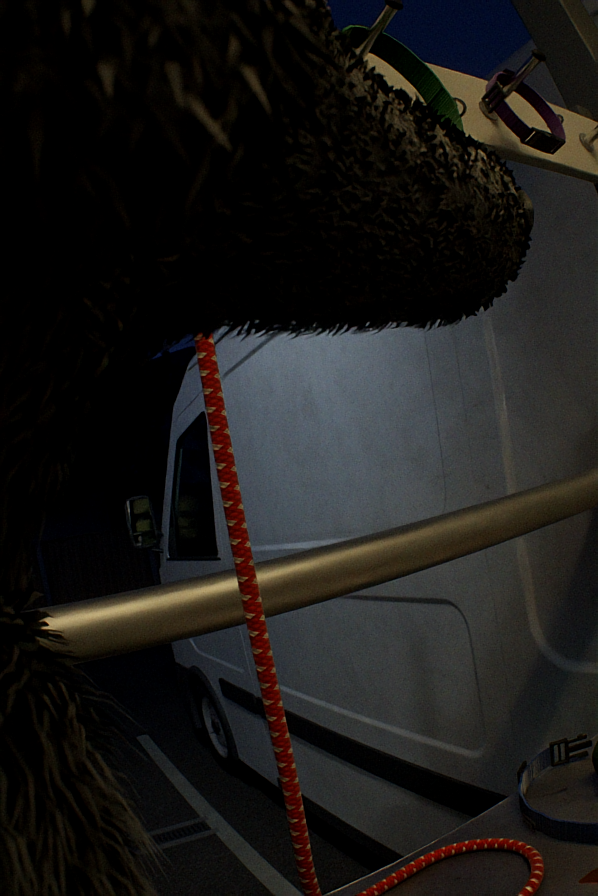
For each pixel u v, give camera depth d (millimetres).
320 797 2384
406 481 1651
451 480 1468
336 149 119
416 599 1637
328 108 114
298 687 2420
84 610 385
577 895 297
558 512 588
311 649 2261
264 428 2482
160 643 406
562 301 1154
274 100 69
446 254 148
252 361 2584
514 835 407
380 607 1809
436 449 1537
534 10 755
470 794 1467
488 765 1416
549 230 1168
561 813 416
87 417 117
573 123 648
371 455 1801
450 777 1561
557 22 726
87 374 114
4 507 90
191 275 123
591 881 305
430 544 507
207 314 147
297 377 2216
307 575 455
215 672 3399
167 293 122
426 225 140
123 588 11883
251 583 322
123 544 12059
